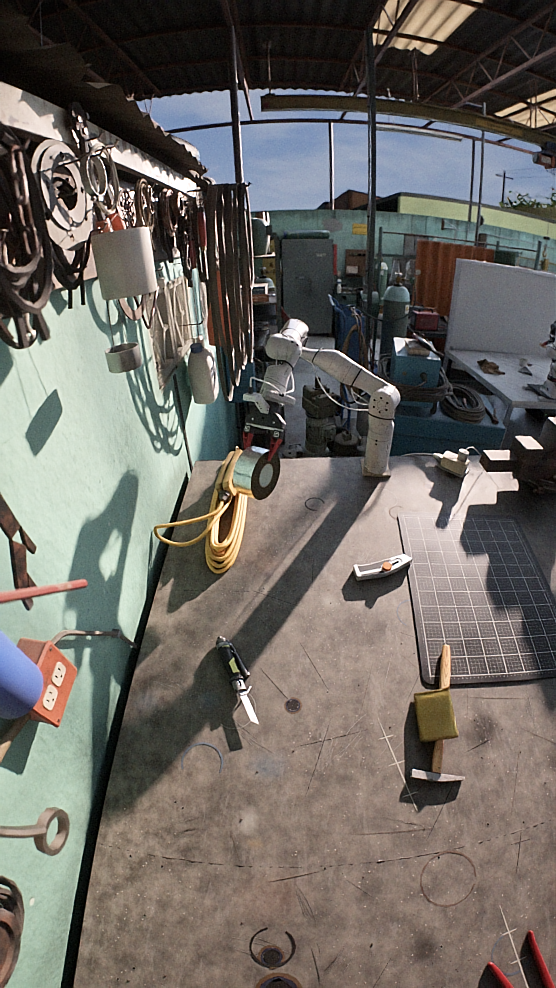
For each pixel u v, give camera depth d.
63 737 0.496
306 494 1.281
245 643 0.831
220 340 1.236
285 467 1.421
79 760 0.524
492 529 1.074
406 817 0.486
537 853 0.365
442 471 1.351
